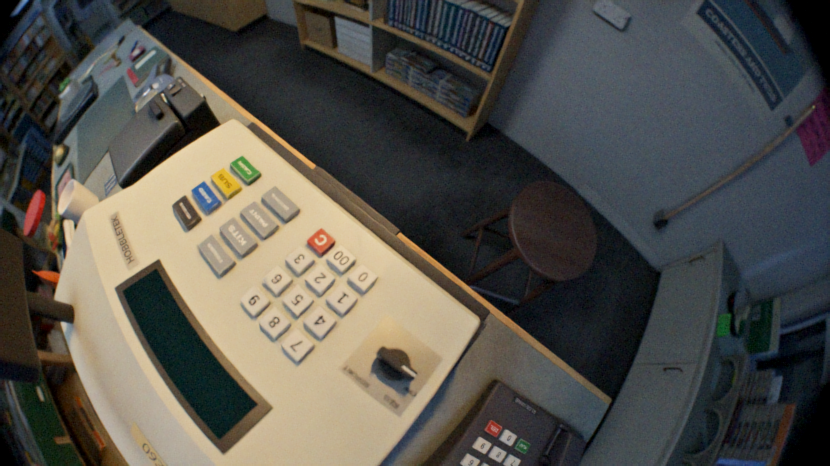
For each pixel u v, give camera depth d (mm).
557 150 1457
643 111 879
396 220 1399
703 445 459
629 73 806
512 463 254
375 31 1356
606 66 869
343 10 1313
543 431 283
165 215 212
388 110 1651
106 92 499
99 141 423
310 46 1771
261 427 146
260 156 276
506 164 1574
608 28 722
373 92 1703
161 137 281
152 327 149
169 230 206
